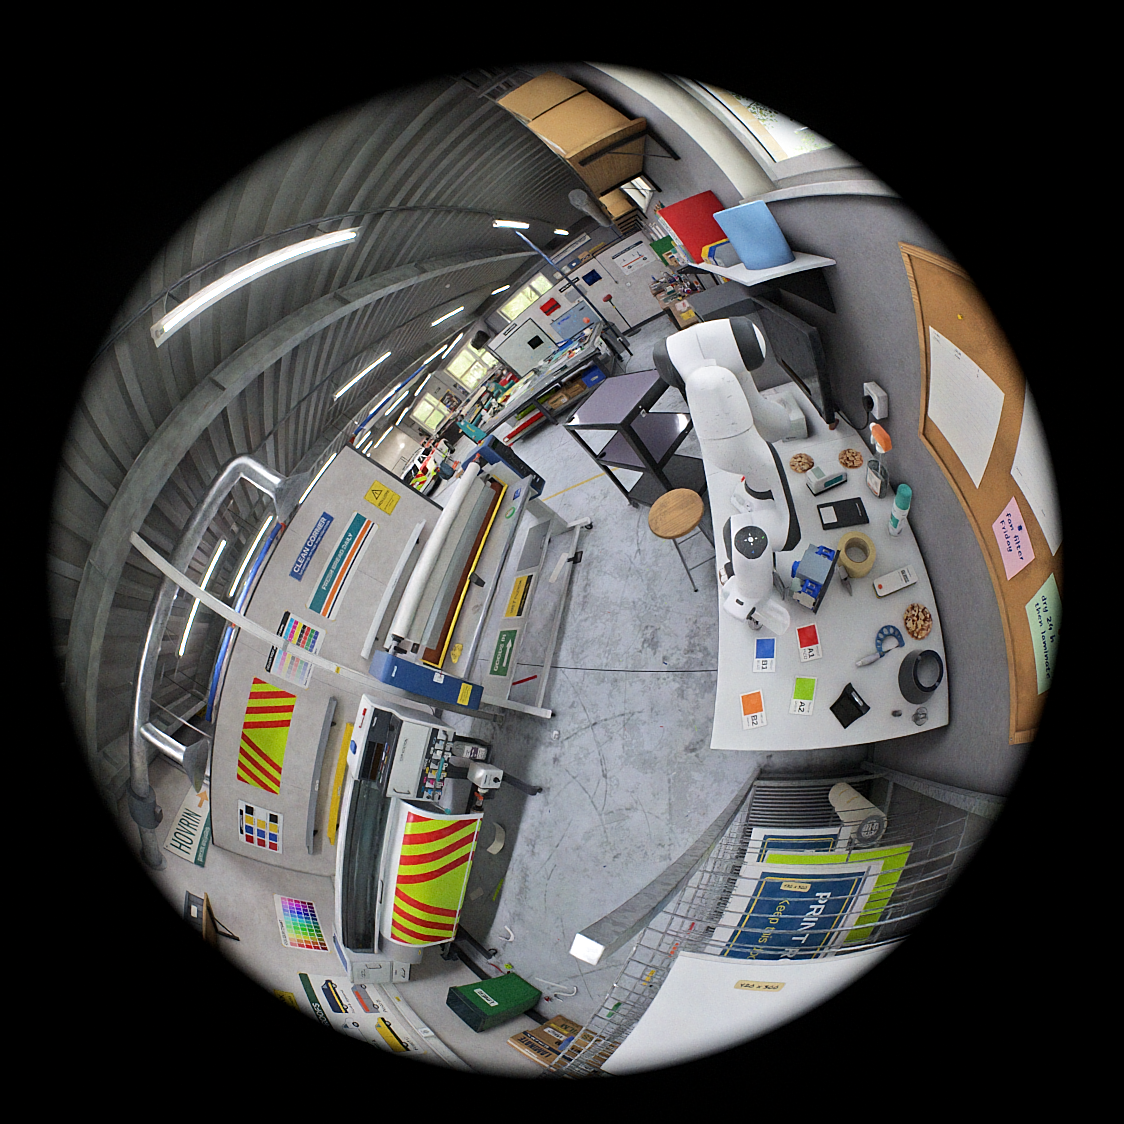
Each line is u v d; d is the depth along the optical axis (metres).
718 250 0.479
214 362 0.709
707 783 1.149
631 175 0.587
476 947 0.930
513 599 2.481
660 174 0.456
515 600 2.454
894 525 0.415
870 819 0.225
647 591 2.080
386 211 0.830
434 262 2.454
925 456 0.251
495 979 0.590
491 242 3.195
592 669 2.078
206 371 0.683
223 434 1.391
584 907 1.015
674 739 1.419
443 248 2.343
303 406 2.819
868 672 0.399
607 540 2.638
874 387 0.353
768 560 0.450
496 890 1.396
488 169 0.933
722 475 1.002
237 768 1.180
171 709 1.141
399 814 1.178
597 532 2.788
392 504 3.120
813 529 0.660
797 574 0.571
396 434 13.850
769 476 0.415
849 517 0.568
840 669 0.463
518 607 2.376
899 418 0.310
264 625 1.852
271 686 1.773
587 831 1.388
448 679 1.575
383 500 3.036
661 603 1.950
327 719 2.128
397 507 3.169
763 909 0.175
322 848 1.470
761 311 0.627
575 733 1.879
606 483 3.076
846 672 0.447
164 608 0.722
